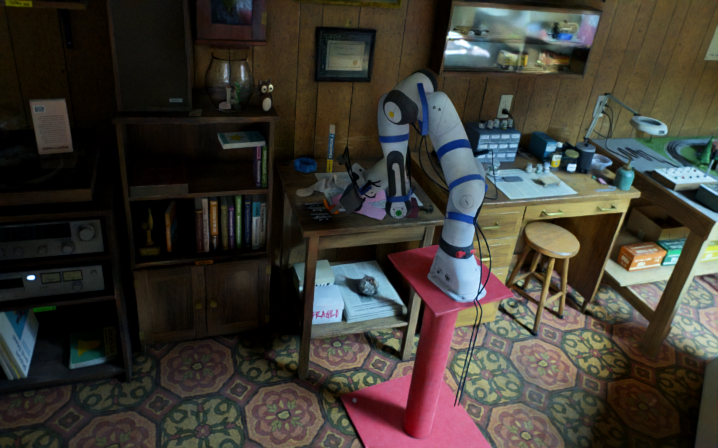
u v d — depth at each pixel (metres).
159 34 1.899
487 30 2.519
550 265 2.795
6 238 1.872
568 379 2.665
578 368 2.739
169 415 2.219
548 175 2.732
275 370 2.488
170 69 1.965
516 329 2.934
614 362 2.809
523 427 2.385
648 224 3.417
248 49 2.201
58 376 2.215
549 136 2.901
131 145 2.291
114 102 2.042
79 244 1.970
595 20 2.660
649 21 2.907
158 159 2.302
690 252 2.600
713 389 2.479
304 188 2.329
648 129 2.546
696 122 3.393
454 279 1.827
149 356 2.467
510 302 3.129
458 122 1.679
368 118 2.624
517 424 2.395
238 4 2.177
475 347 2.777
